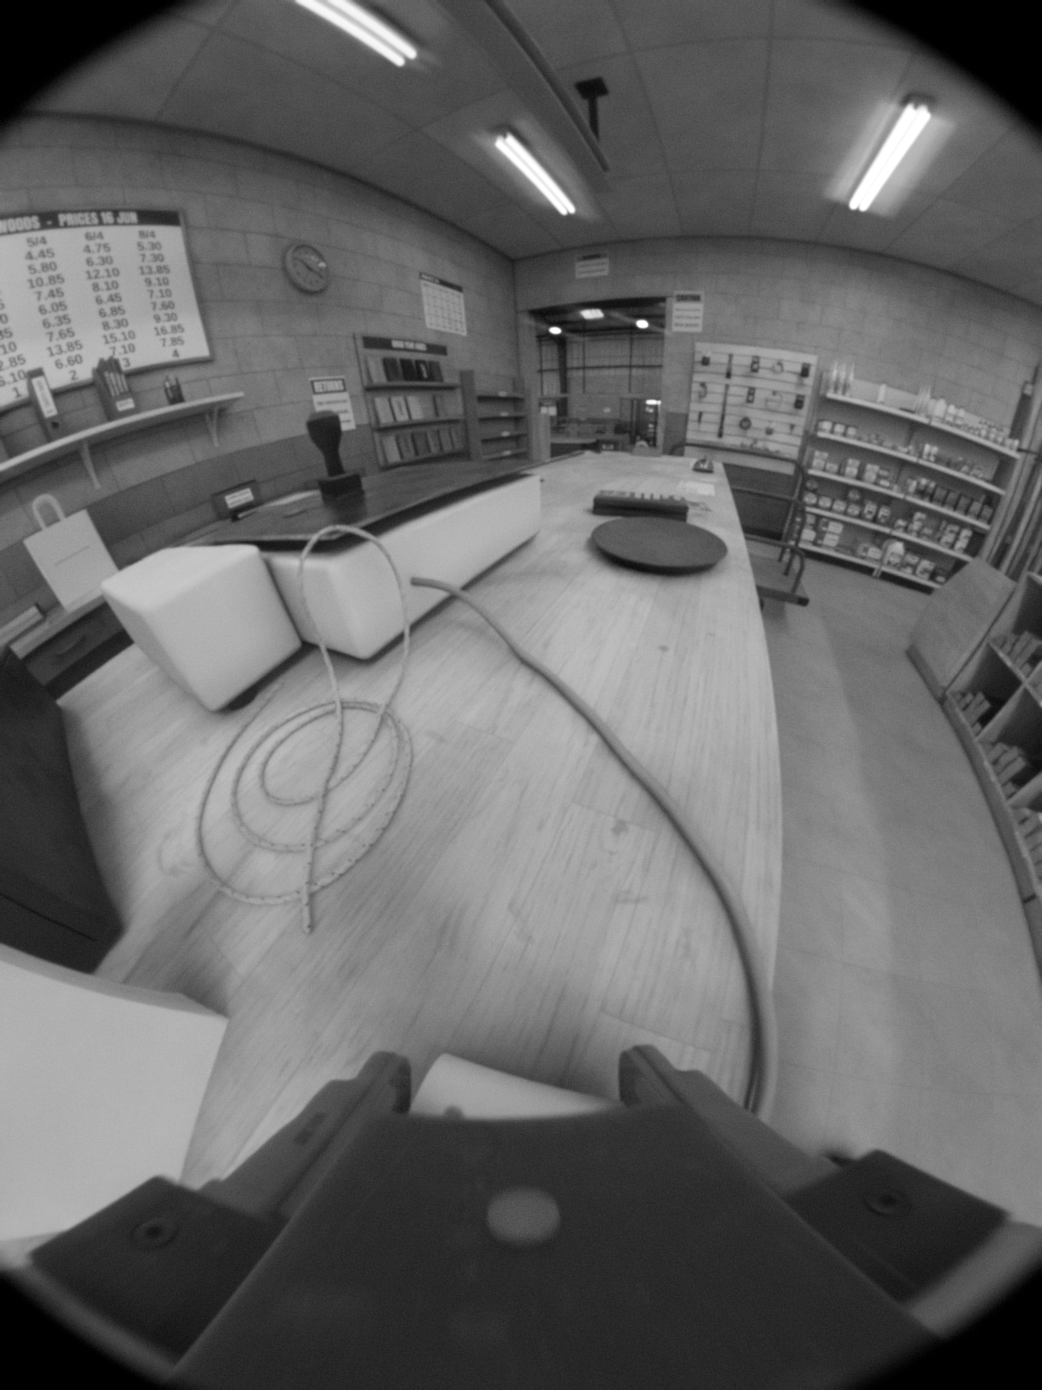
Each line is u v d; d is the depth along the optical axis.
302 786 0.188
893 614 2.082
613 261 2.190
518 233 1.950
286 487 1.745
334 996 0.109
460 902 0.139
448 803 0.177
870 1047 0.495
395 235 1.461
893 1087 0.402
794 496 2.891
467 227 1.800
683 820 0.153
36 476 0.663
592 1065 0.091
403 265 1.647
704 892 0.133
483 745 0.205
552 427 15.150
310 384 1.587
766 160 0.713
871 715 1.343
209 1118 0.066
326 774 0.186
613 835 0.158
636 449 1.513
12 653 0.199
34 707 0.189
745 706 0.214
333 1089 0.054
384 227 1.367
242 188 0.657
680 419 3.011
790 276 1.650
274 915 0.132
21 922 0.067
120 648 1.197
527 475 0.402
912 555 2.319
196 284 0.818
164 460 1.114
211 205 0.620
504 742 0.206
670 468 1.150
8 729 0.125
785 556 2.937
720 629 0.285
